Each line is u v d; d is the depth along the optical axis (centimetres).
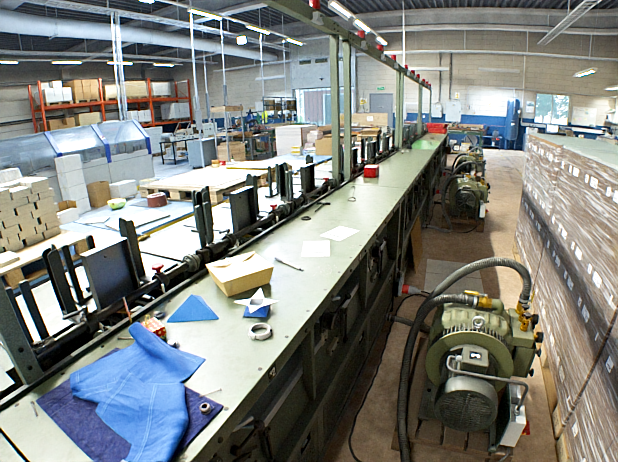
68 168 492.4
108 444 48.6
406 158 352.8
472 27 966.1
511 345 133.1
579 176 152.3
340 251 127.0
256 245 135.3
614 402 86.8
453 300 146.9
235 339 79.1
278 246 133.6
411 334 150.6
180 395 58.9
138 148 669.0
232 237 127.5
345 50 215.0
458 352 132.1
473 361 116.3
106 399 56.7
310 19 157.6
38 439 47.6
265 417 93.2
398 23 1069.6
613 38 915.9
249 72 1580.6
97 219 297.0
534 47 1050.8
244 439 80.3
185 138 1050.0
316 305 92.6
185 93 1783.6
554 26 856.8
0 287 53.0
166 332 81.5
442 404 117.5
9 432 48.1
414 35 1224.8
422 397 146.5
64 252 86.9
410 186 234.8
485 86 1182.2
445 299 148.3
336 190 220.3
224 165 475.8
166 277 98.2
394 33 1253.4
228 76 1635.8
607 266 111.8
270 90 1569.0
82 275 112.0
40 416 52.4
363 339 169.2
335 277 107.7
